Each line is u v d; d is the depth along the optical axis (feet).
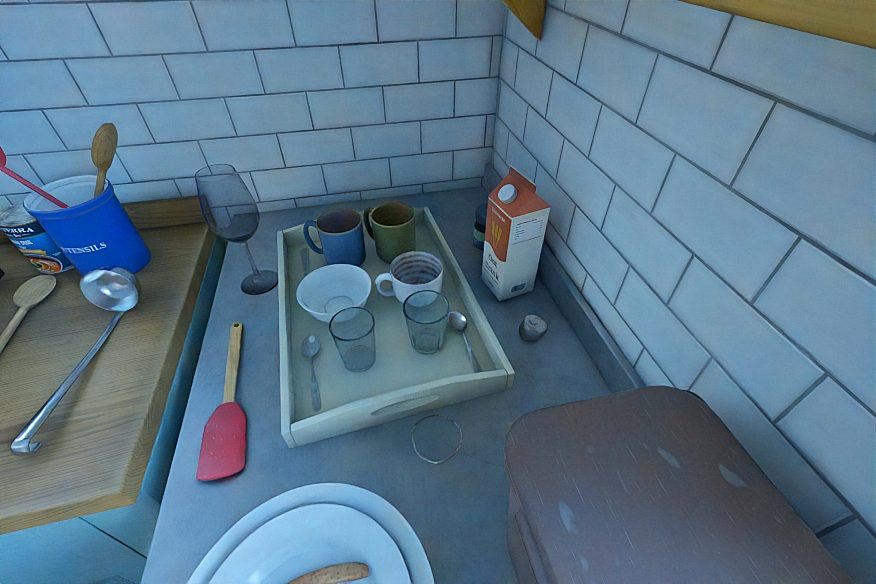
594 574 0.893
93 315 2.380
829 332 1.042
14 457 1.774
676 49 1.367
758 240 1.186
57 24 2.231
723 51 1.206
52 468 1.737
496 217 2.177
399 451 1.773
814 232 1.039
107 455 1.774
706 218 1.349
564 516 0.977
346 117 2.858
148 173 2.822
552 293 2.451
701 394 1.488
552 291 2.447
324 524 1.477
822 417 1.091
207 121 2.688
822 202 1.012
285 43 2.499
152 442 1.928
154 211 2.944
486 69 2.851
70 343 2.229
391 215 2.685
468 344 2.132
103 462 1.752
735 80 1.183
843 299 1.000
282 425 1.726
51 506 1.630
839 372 1.034
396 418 1.874
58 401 1.900
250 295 2.493
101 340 2.216
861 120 0.915
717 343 1.383
